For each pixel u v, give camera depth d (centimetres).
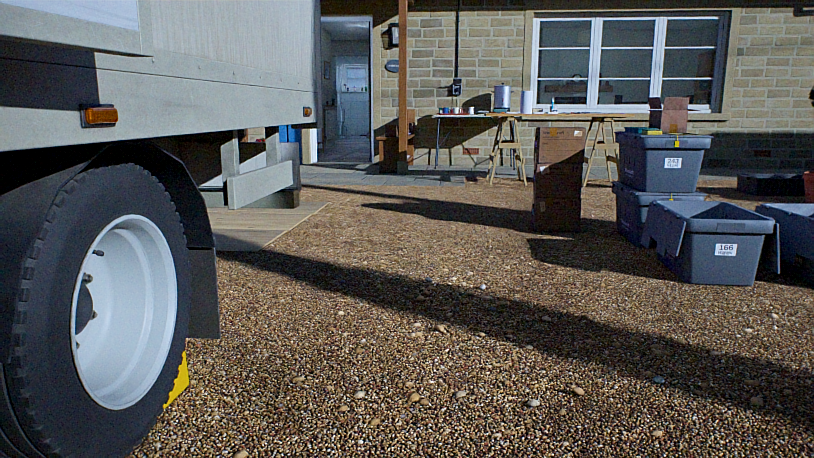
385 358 202.1
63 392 117.2
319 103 276.8
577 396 175.2
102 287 157.4
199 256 184.5
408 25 845.8
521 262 326.1
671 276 300.1
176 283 163.3
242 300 260.5
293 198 289.4
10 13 66.8
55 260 114.2
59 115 97.2
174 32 137.1
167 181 166.1
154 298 162.1
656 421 161.1
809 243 275.7
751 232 273.2
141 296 160.5
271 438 152.2
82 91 103.0
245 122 181.2
